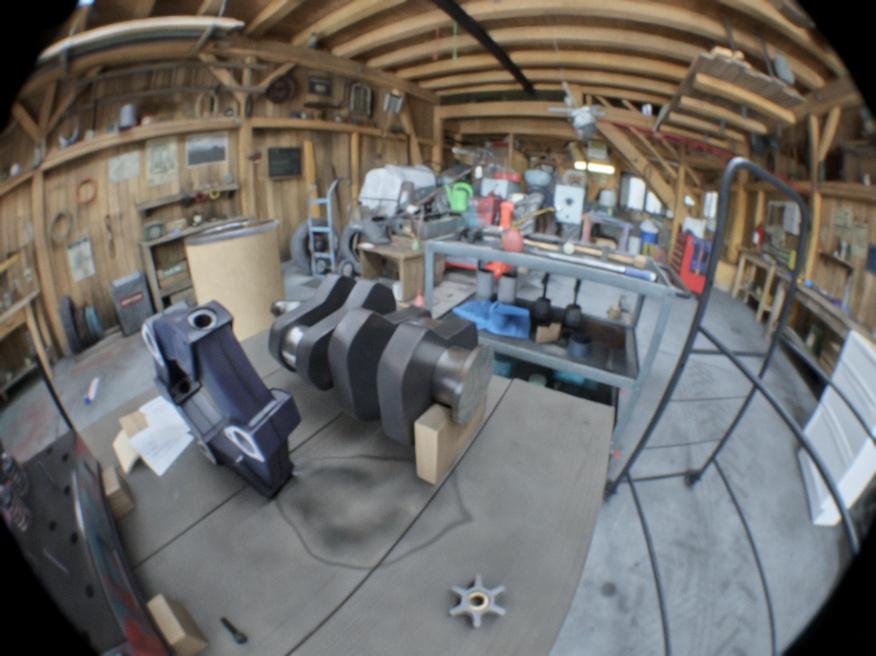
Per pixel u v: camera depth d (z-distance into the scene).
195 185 2.634
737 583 0.360
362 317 0.240
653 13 1.329
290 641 0.100
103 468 0.163
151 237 1.996
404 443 0.233
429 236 2.972
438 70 4.417
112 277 1.931
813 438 0.583
